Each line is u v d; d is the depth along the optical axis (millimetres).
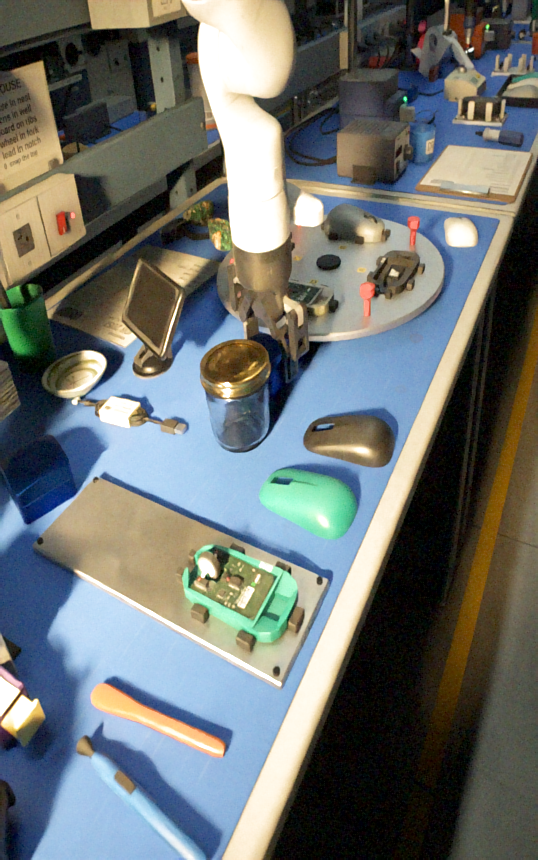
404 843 1215
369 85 1478
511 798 1259
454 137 1575
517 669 1474
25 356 858
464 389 1276
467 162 1404
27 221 909
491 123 1626
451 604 1630
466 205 1222
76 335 949
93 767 450
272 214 654
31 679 508
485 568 1706
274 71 555
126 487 678
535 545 1751
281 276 703
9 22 849
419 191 1295
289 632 514
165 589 558
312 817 1268
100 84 4245
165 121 1223
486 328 1346
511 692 1432
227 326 928
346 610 538
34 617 556
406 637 1568
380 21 2102
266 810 420
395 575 1718
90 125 1945
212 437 732
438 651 1530
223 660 509
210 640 514
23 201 897
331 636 520
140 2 917
